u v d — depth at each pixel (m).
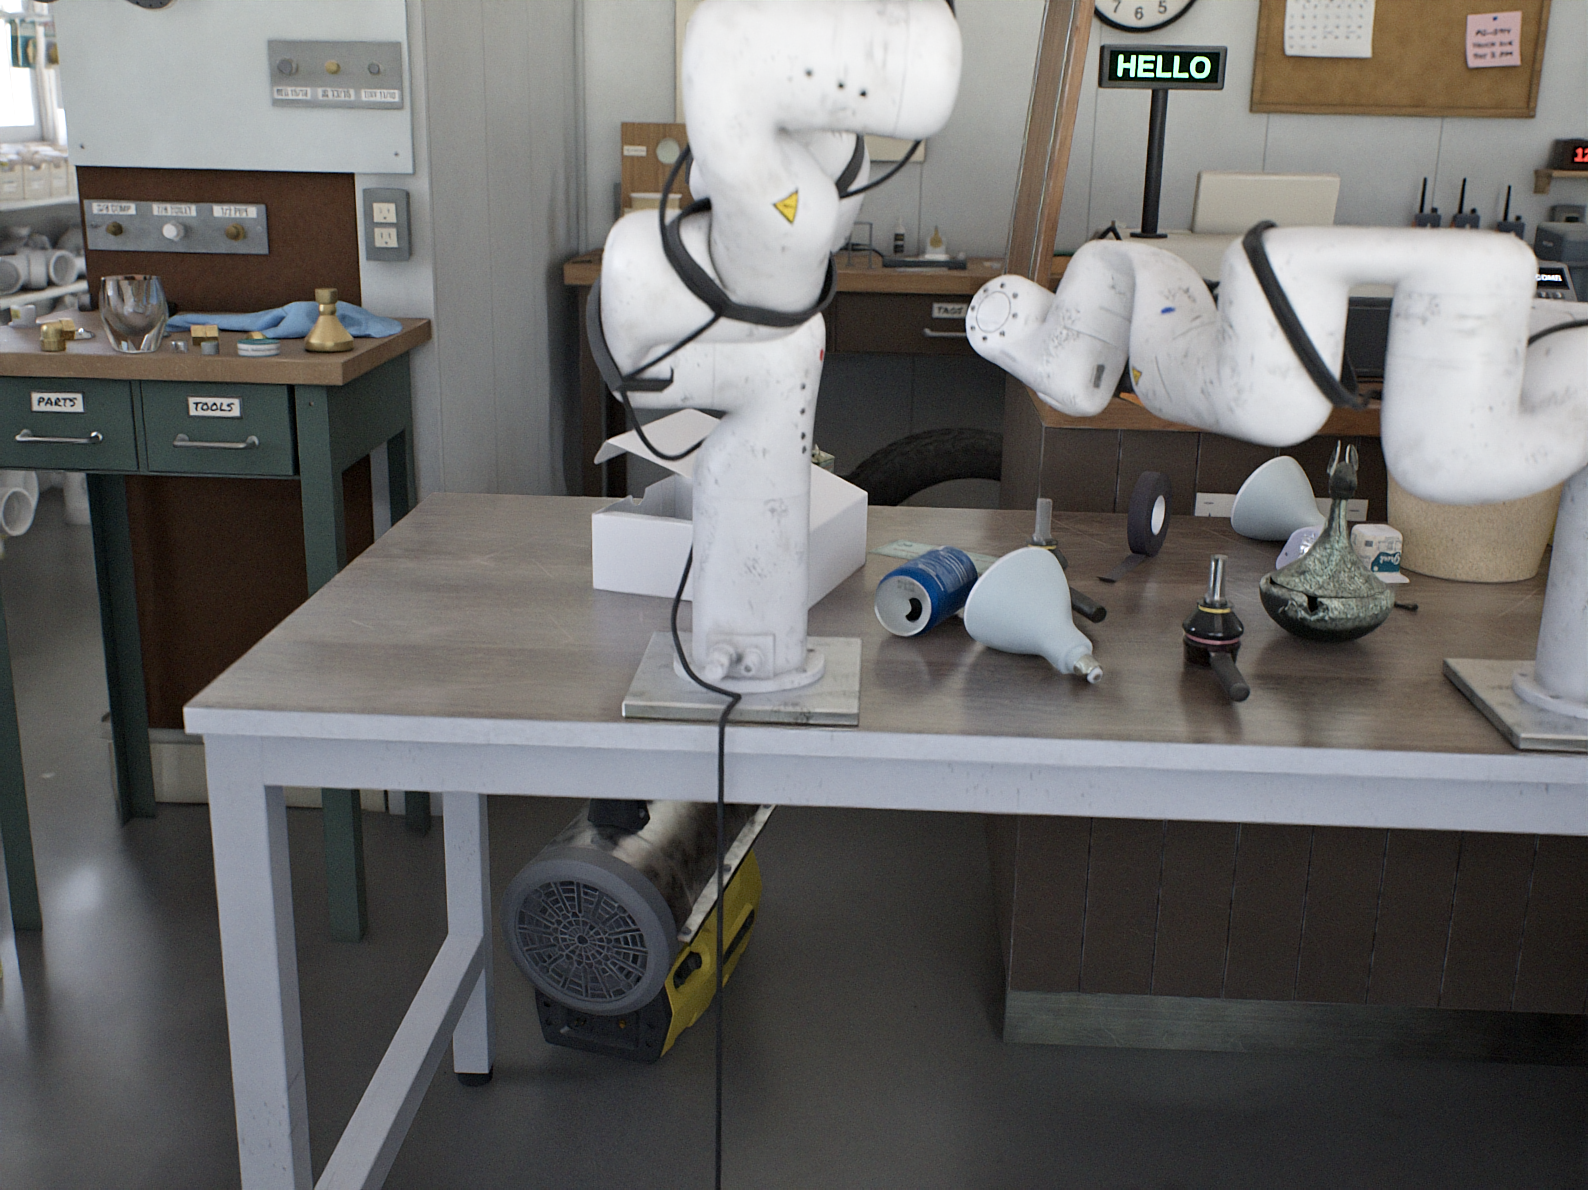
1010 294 1.410
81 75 2.683
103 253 2.782
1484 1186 2.060
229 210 2.749
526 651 1.471
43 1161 2.047
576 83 4.019
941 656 1.482
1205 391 1.160
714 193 1.076
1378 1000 2.269
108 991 2.432
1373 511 2.080
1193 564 1.799
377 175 2.726
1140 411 2.032
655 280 1.167
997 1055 2.317
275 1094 1.427
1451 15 3.885
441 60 2.784
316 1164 2.051
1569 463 1.078
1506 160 3.982
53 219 5.424
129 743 2.971
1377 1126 2.176
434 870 2.830
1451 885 2.217
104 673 3.742
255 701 1.337
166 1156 2.061
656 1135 2.122
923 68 1.032
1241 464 2.070
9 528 4.590
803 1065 2.283
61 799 3.080
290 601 2.941
